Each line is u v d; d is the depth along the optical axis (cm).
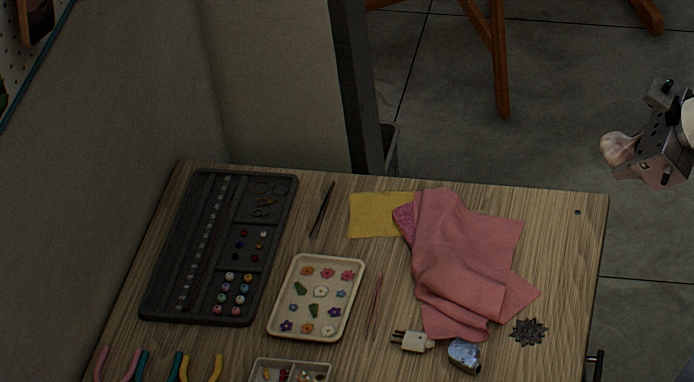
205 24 276.5
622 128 382.3
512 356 237.2
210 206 259.7
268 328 239.6
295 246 253.8
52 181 221.8
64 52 222.8
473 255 249.9
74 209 229.6
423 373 235.1
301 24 273.9
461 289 242.6
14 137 209.5
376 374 235.1
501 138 380.2
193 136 276.2
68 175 226.8
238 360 237.2
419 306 244.5
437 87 393.7
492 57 376.4
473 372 233.9
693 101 216.7
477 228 255.9
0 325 209.1
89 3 230.0
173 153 267.3
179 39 266.5
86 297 235.9
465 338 238.6
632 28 409.4
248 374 235.3
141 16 249.5
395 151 339.3
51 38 213.3
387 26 411.0
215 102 286.3
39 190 217.9
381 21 412.5
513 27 410.2
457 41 406.3
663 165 217.2
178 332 241.2
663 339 335.3
